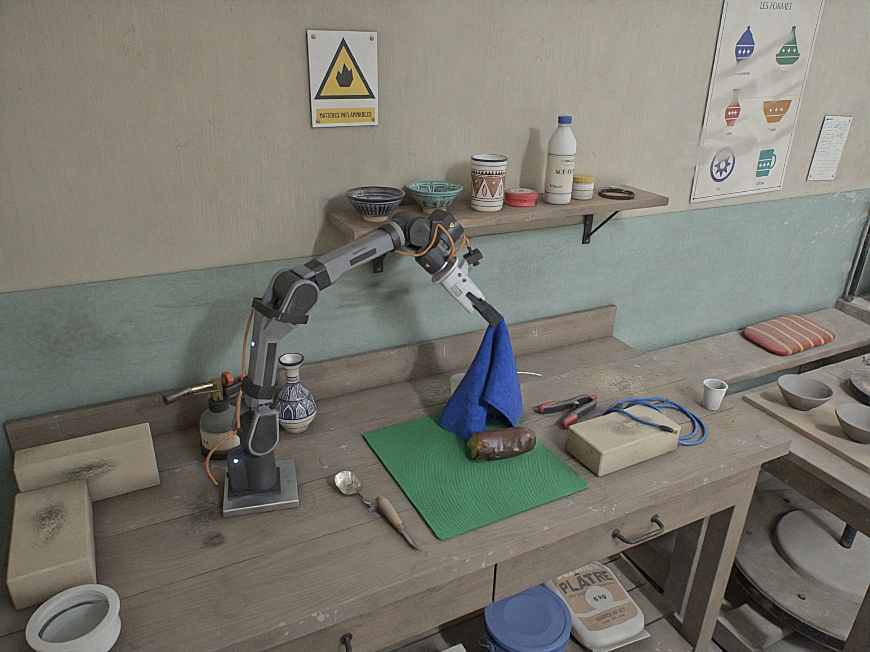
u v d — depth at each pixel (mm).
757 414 1760
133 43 1162
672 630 1827
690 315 2174
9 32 1076
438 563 1114
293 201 1406
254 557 1118
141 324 1354
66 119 1159
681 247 2025
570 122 1511
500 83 1525
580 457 1390
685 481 1356
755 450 1454
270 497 1236
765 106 1955
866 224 2447
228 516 1205
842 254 2450
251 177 1346
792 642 1991
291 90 1316
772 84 1933
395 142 1462
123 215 1262
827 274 2456
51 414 1330
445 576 1120
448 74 1458
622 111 1721
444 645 1762
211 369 1464
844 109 2136
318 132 1374
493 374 1413
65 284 1262
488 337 1426
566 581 1875
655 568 2168
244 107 1288
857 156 2266
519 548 1185
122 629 975
